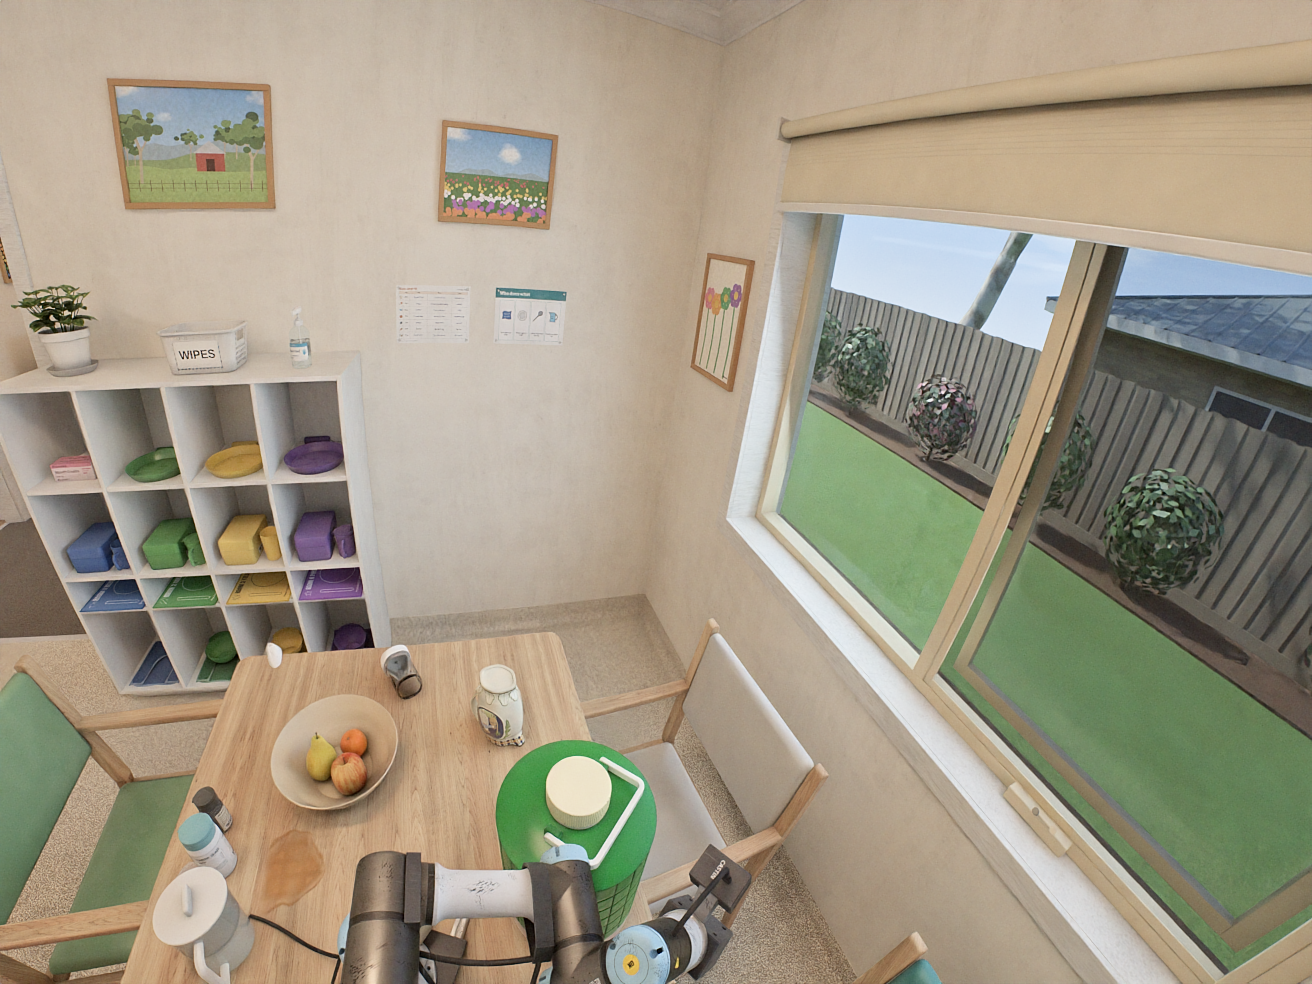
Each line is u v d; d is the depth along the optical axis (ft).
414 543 7.048
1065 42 2.015
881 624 4.506
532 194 5.556
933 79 2.884
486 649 4.345
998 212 2.551
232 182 4.228
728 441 6.179
